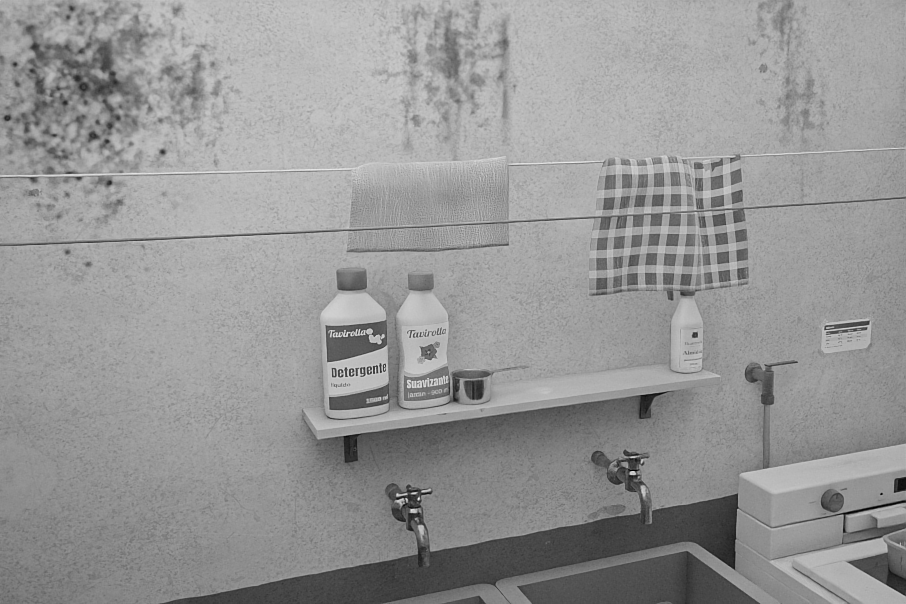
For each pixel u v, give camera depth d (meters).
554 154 1.770
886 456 2.028
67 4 1.430
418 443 1.769
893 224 2.103
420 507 1.616
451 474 1.805
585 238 1.824
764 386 1.978
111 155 1.489
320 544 1.731
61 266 1.490
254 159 1.570
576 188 1.799
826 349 2.092
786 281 2.021
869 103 2.021
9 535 1.530
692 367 1.846
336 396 1.586
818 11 1.933
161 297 1.553
